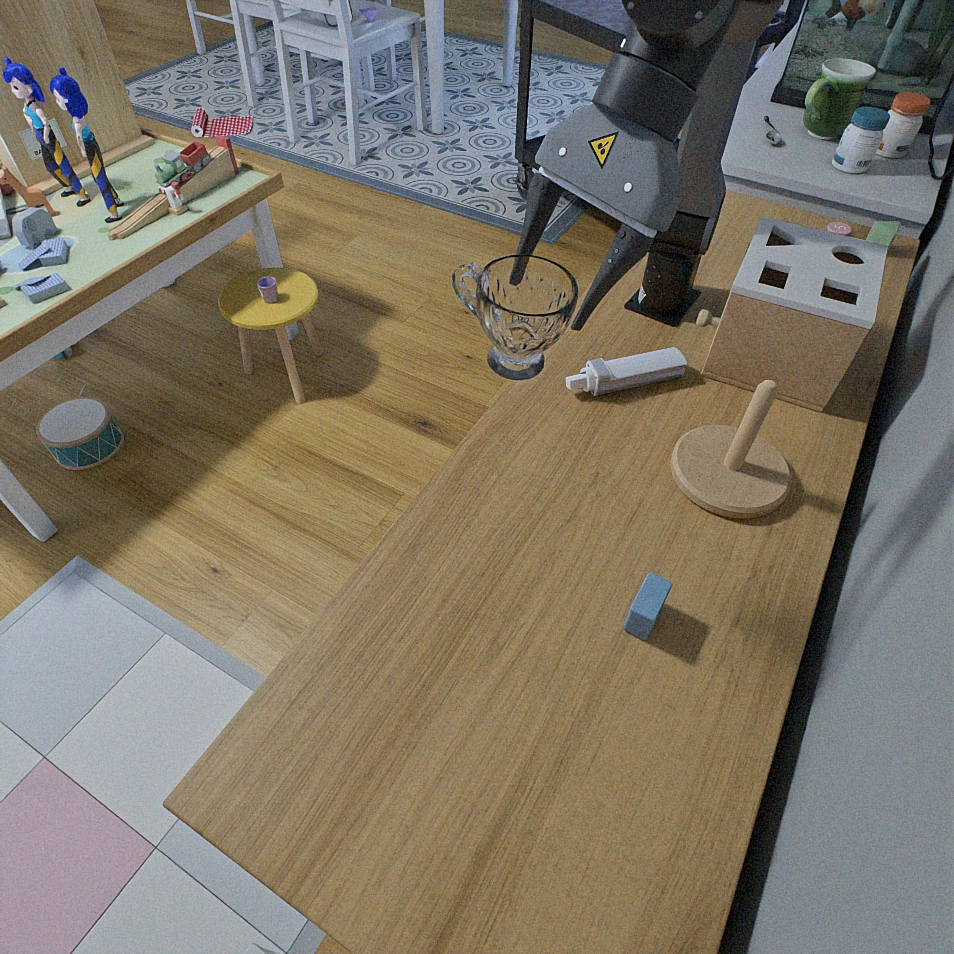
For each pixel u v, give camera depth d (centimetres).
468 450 75.4
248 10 291.4
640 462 74.5
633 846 49.7
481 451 75.3
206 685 134.5
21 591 148.8
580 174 45.4
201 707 131.6
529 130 307.5
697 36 36.5
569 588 63.9
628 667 58.8
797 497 71.5
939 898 28.0
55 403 187.8
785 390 80.0
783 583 64.6
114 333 208.4
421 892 47.7
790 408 80.4
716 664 59.1
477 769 53.1
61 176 160.2
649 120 41.3
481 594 63.4
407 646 59.9
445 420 185.1
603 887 48.0
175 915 109.3
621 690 57.5
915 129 115.8
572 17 204.2
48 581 150.5
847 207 114.0
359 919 46.6
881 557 58.1
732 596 63.6
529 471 73.5
